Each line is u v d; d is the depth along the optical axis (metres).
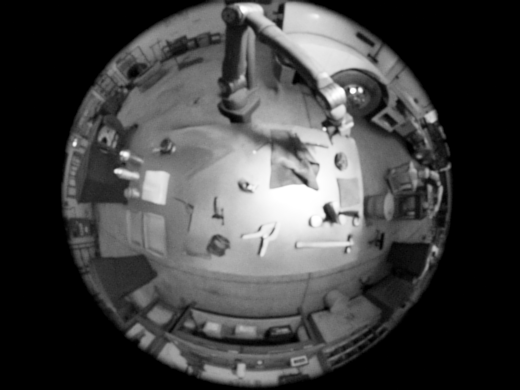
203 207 0.565
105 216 1.350
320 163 0.591
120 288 0.442
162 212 0.559
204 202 0.568
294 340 0.860
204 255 0.523
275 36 0.125
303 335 0.939
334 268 1.330
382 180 1.473
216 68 1.715
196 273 1.319
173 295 1.248
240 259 0.541
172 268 1.314
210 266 0.534
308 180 0.533
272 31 0.113
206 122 1.537
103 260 0.439
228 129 0.608
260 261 0.540
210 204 0.567
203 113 1.557
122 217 1.371
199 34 1.305
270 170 0.585
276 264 0.538
